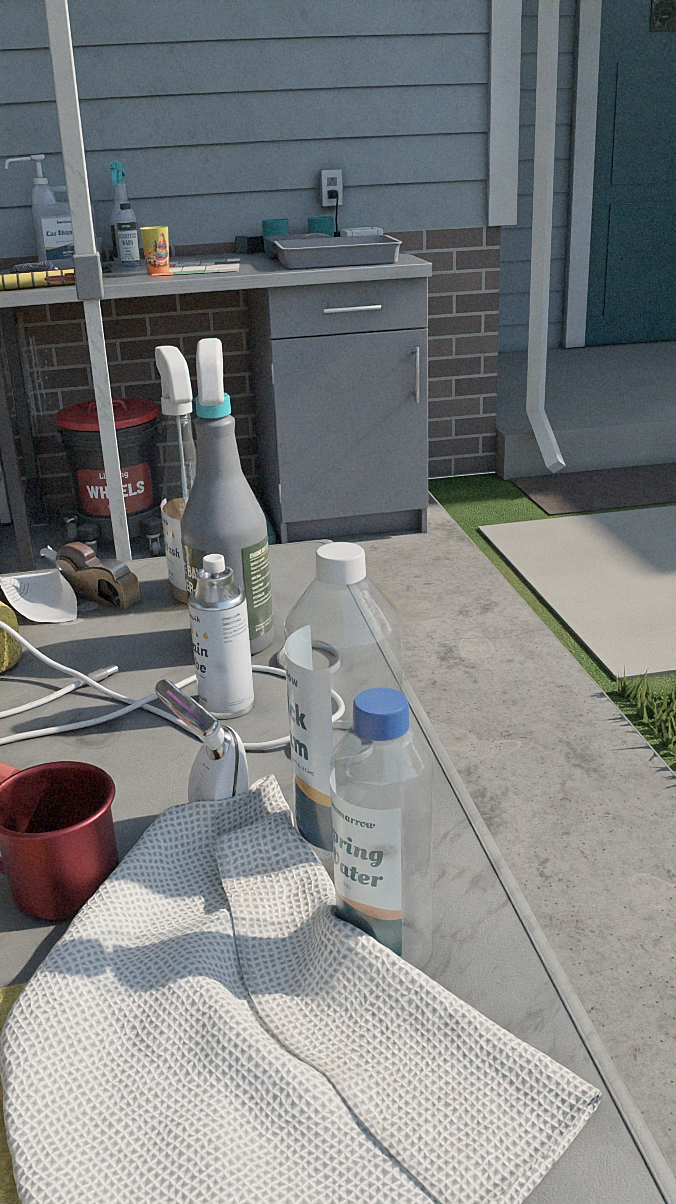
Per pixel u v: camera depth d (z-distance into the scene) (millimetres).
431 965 661
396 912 625
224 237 3408
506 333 5065
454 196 3497
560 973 651
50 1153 527
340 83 3279
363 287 3004
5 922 712
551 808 2020
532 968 654
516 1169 521
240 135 3289
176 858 752
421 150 3416
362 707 591
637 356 4912
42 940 694
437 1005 607
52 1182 510
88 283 1623
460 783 845
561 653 2598
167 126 3240
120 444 3145
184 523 1015
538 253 3525
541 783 2098
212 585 901
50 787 751
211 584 901
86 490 3222
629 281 5033
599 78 4623
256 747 894
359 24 3219
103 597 1184
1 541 3475
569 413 4018
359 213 3460
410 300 3045
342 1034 606
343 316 3028
